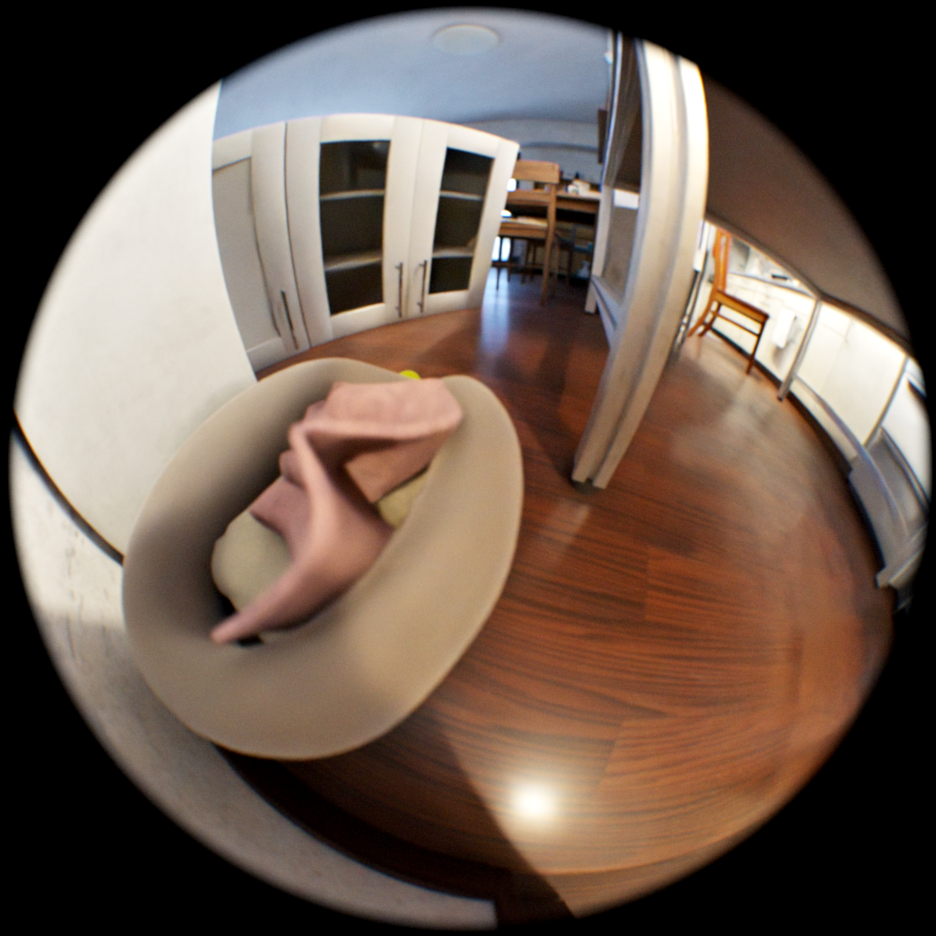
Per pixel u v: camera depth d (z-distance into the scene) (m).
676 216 0.094
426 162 0.405
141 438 0.138
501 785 0.107
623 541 0.276
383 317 0.826
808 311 0.454
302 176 0.275
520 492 0.190
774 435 0.487
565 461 0.368
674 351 0.881
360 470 0.194
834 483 0.328
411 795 0.096
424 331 0.776
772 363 0.976
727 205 0.282
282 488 0.183
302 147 0.197
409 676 0.092
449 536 0.120
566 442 0.397
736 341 1.458
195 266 0.126
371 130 0.242
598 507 0.311
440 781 0.110
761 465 0.378
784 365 0.837
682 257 0.111
